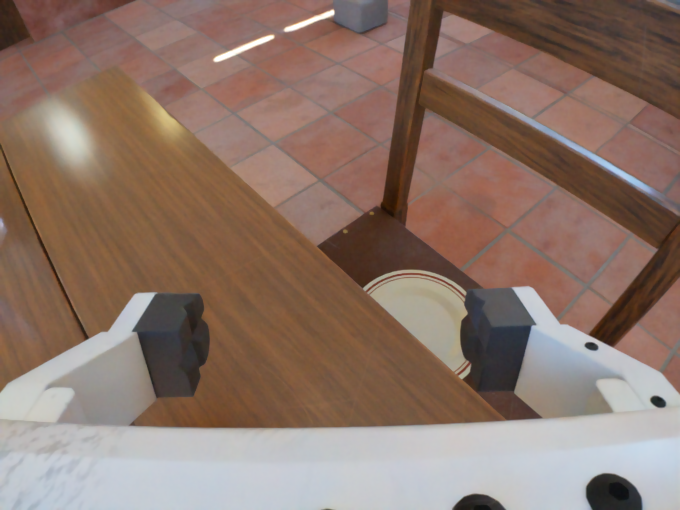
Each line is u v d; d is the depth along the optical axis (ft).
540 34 1.330
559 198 4.499
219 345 0.918
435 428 0.170
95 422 0.254
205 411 0.833
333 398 0.840
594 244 4.114
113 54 7.048
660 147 4.990
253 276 1.022
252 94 5.929
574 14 1.212
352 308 0.959
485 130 1.702
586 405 0.227
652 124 5.274
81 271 1.055
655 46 1.081
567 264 3.987
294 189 4.729
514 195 4.547
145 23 7.757
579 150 1.449
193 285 1.014
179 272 1.039
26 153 1.377
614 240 4.133
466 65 6.195
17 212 1.202
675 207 1.277
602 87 5.807
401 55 6.420
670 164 4.796
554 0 1.236
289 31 7.091
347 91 5.854
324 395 0.844
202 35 7.228
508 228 4.288
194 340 0.315
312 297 0.980
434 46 1.737
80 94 1.585
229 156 5.129
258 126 5.460
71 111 1.514
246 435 0.167
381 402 0.831
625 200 1.385
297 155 5.073
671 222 1.291
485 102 1.637
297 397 0.844
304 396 0.845
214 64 6.525
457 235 4.247
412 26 1.684
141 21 7.837
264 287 1.002
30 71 6.995
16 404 0.206
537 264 4.001
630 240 4.126
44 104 1.566
